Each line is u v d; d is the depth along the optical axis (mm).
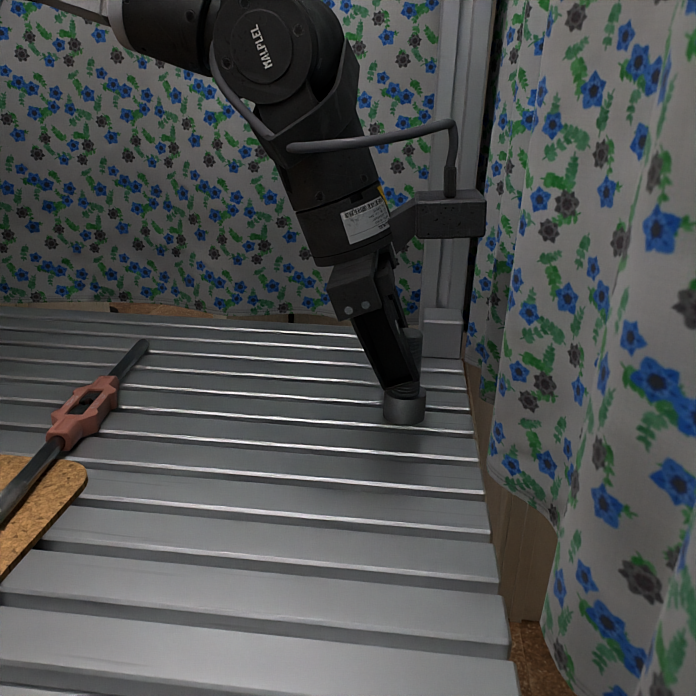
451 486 358
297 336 590
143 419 426
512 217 408
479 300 510
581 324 282
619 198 245
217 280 633
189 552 301
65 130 611
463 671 239
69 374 494
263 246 621
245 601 270
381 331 403
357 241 366
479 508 338
